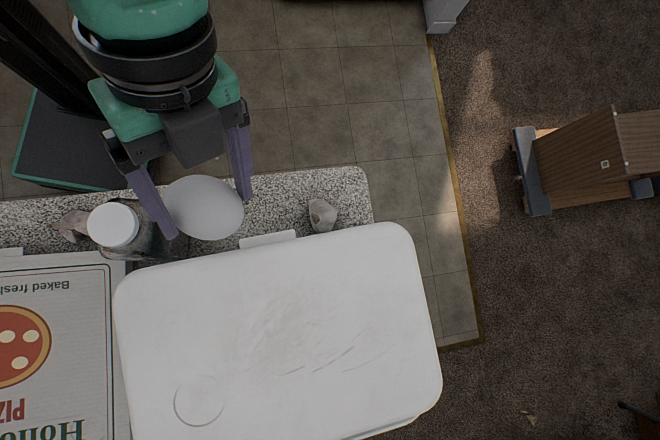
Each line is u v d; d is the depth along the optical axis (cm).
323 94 167.2
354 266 38.7
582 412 176.1
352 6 174.9
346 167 70.2
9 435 51.4
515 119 186.5
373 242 39.4
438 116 177.6
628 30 207.0
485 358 169.7
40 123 120.6
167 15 15.5
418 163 172.7
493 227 177.8
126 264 57.2
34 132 119.9
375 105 171.6
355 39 173.4
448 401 163.9
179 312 34.9
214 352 35.1
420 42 180.1
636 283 190.1
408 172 171.2
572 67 197.0
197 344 34.9
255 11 165.1
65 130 121.8
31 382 52.5
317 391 36.6
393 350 38.6
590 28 202.8
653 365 186.9
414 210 169.8
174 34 16.6
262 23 165.1
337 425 36.6
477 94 183.5
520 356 173.0
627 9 208.5
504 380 169.8
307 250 37.9
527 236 180.4
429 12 177.3
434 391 39.0
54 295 54.3
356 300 38.4
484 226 176.2
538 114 189.6
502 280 175.5
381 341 38.4
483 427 165.2
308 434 36.0
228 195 32.1
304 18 169.4
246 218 65.4
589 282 184.9
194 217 30.6
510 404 169.2
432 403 39.0
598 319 183.4
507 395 169.1
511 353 172.0
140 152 21.0
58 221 59.3
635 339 186.7
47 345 53.4
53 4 148.4
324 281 37.9
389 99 173.4
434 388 39.0
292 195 67.5
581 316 181.7
